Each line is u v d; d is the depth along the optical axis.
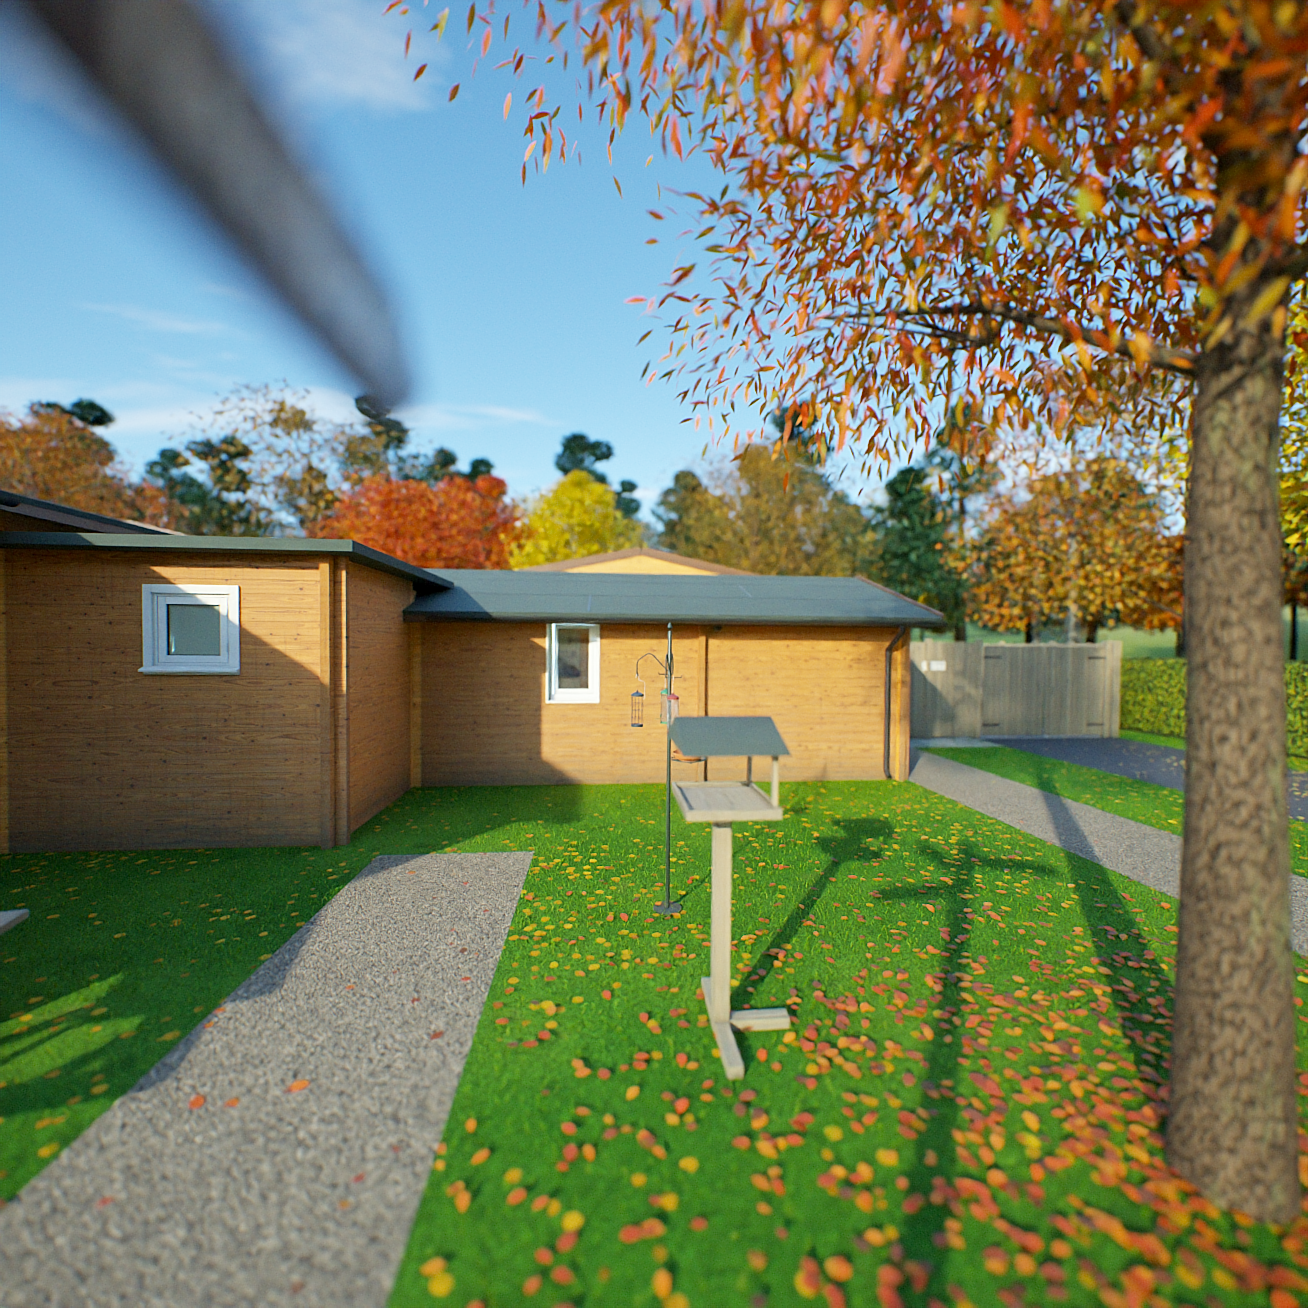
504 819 5.517
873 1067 2.294
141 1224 1.661
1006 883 4.118
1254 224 1.404
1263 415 1.717
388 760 5.950
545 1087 2.188
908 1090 2.189
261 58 0.288
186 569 4.606
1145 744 10.149
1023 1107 2.112
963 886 4.060
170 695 4.617
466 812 5.675
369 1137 1.959
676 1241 1.627
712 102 2.777
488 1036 2.470
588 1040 2.450
